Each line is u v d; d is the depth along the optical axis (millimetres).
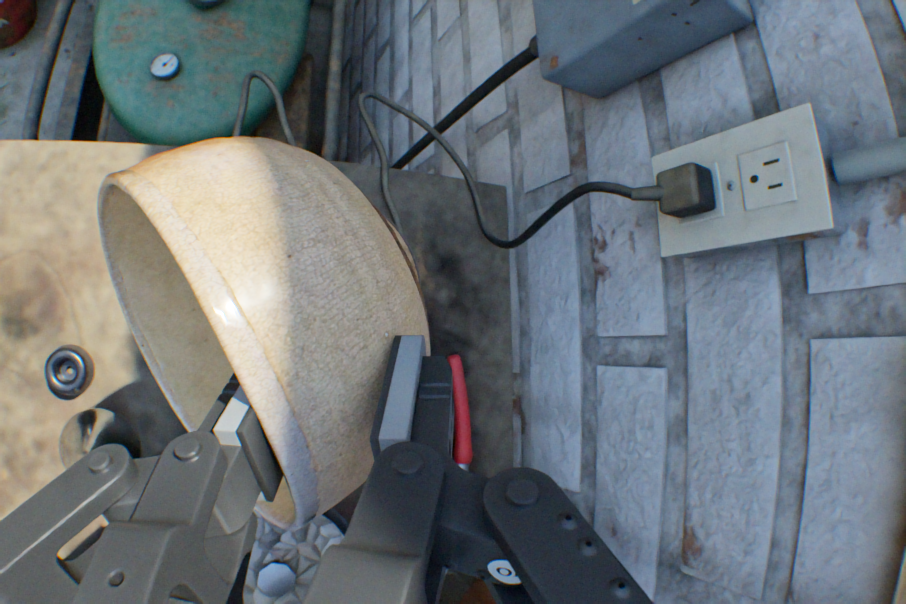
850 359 210
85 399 292
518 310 502
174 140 629
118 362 306
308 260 100
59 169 288
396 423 86
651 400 342
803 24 218
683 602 296
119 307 309
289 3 702
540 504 67
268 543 284
